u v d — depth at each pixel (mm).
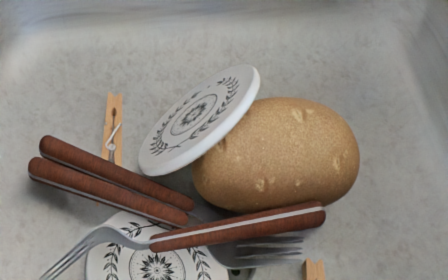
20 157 455
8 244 422
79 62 497
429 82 456
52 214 436
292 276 414
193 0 490
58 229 431
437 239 421
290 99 402
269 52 500
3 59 480
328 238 427
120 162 445
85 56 499
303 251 423
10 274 412
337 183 393
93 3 487
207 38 501
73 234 429
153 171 406
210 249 402
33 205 438
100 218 435
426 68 459
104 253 405
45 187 445
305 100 403
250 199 398
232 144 387
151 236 391
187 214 421
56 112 477
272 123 387
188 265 401
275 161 384
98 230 389
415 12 462
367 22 493
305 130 385
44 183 431
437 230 424
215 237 388
